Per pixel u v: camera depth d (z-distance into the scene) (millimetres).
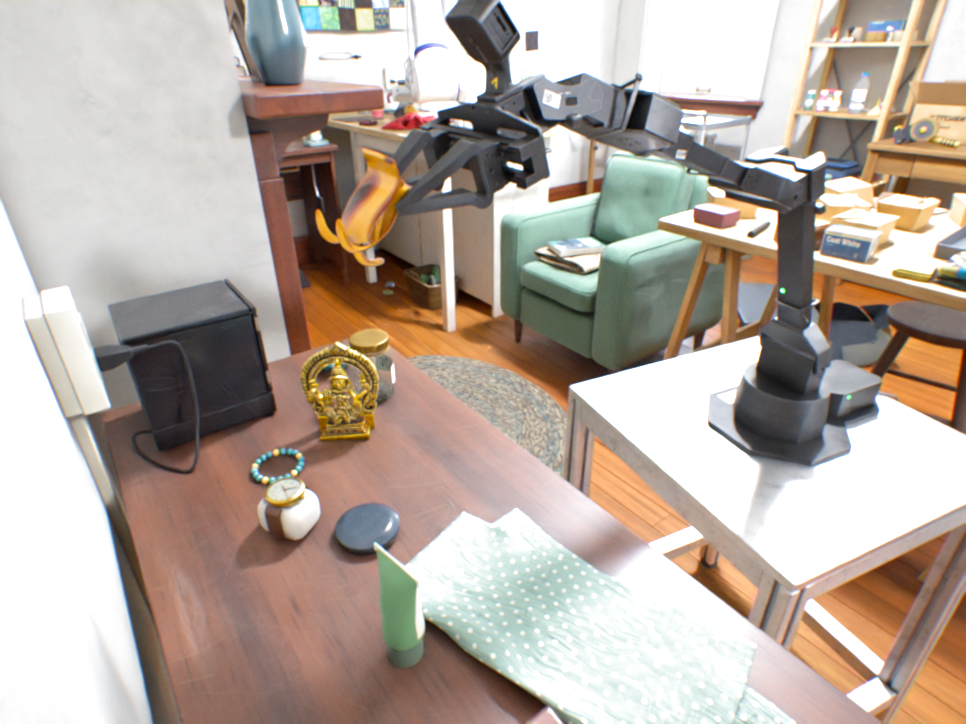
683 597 518
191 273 891
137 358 656
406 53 3535
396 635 442
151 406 685
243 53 1068
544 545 573
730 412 947
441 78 2375
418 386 846
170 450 721
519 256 2346
